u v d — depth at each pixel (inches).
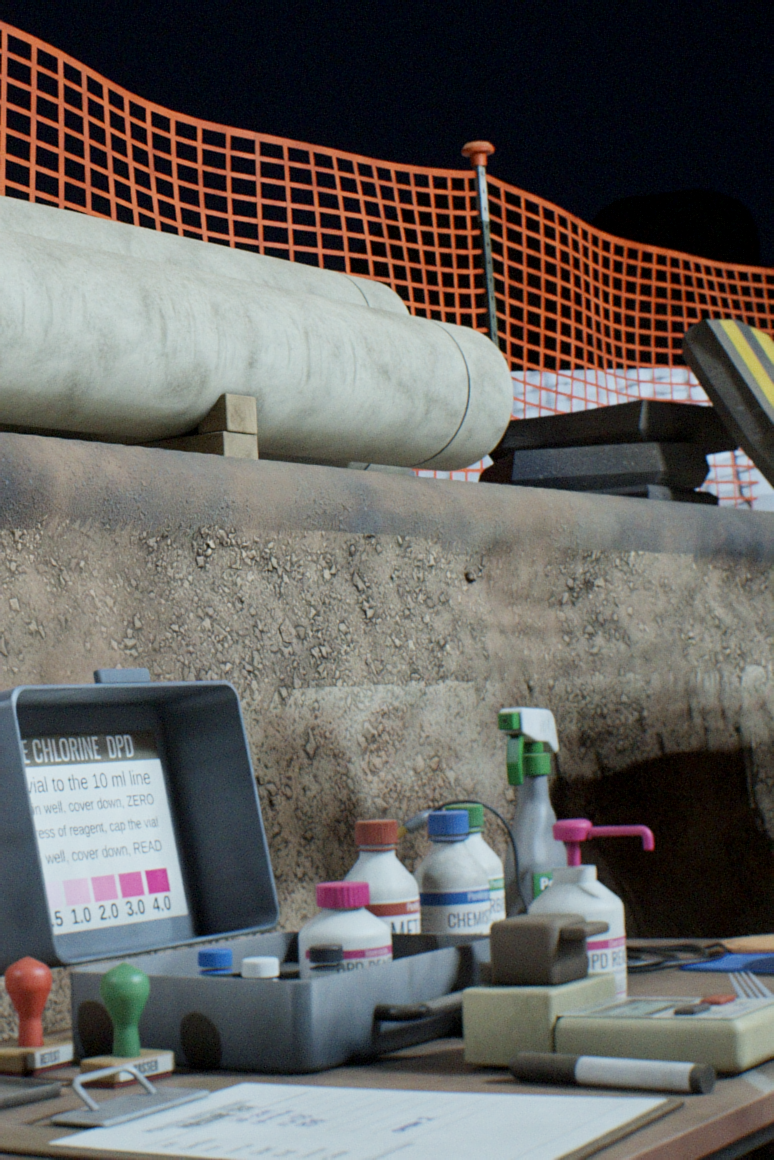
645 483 192.77
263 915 67.28
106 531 107.68
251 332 139.43
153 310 132.08
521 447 203.77
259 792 110.49
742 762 157.24
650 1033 50.03
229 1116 47.57
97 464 107.29
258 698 113.36
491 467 204.06
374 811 118.97
